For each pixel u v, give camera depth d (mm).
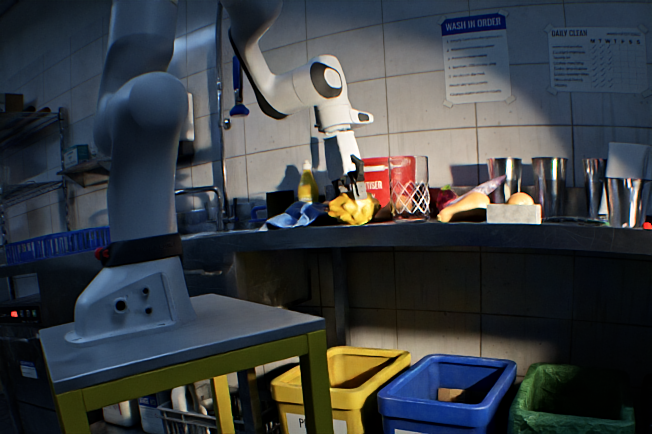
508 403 1409
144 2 582
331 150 1105
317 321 723
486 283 1612
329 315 1892
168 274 721
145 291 696
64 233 1788
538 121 1371
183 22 1730
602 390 1349
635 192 872
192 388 1606
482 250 1582
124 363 563
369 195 1149
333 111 1052
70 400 527
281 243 1128
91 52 1980
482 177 1503
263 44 1634
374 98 1551
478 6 1307
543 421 1057
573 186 1396
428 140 1531
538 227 891
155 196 686
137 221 684
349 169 1090
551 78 1305
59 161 2293
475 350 1701
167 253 722
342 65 1552
